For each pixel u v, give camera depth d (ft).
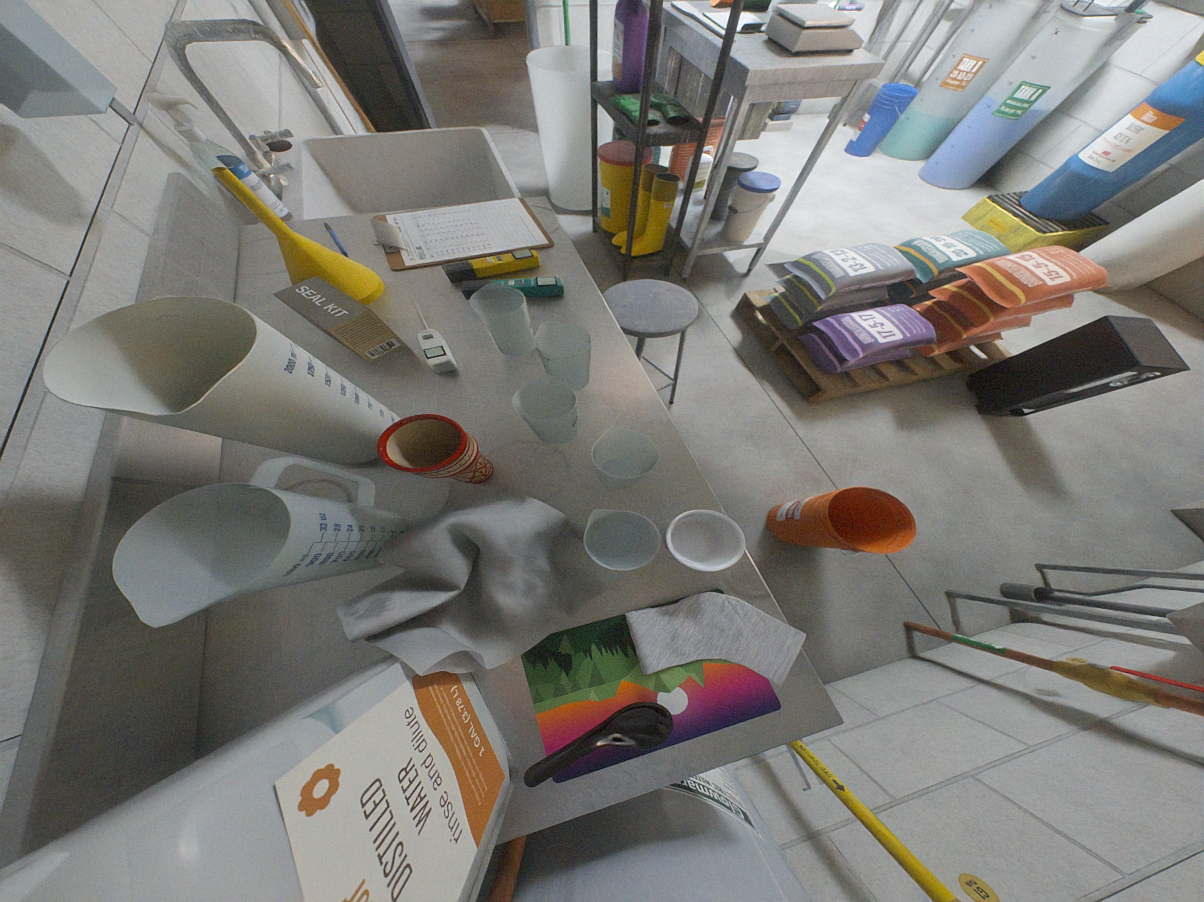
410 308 1.511
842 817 2.015
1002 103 6.249
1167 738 2.024
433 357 1.294
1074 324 5.806
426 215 1.793
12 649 0.676
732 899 0.845
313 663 0.920
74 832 0.363
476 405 1.300
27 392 0.828
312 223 1.751
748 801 1.356
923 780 2.126
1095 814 1.724
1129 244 5.583
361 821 0.458
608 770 0.844
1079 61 5.544
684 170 6.306
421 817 0.535
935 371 4.780
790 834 1.988
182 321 0.773
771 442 4.576
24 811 0.598
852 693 3.139
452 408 1.290
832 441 4.618
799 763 2.311
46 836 0.603
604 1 6.310
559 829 1.047
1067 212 6.132
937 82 6.922
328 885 0.389
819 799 2.165
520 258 1.579
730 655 0.950
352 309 1.193
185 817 0.350
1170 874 1.441
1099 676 2.202
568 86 4.862
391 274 1.604
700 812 1.112
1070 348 3.999
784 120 8.396
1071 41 5.406
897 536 3.028
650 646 0.929
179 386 0.840
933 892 1.340
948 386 5.111
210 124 1.887
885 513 3.213
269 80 2.854
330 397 0.875
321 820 0.421
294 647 0.935
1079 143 6.457
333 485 1.141
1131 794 1.775
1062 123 6.551
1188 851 1.500
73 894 0.292
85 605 0.748
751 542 3.974
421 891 0.469
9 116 1.004
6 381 0.802
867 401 4.936
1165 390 5.224
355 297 1.459
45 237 0.978
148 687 0.794
